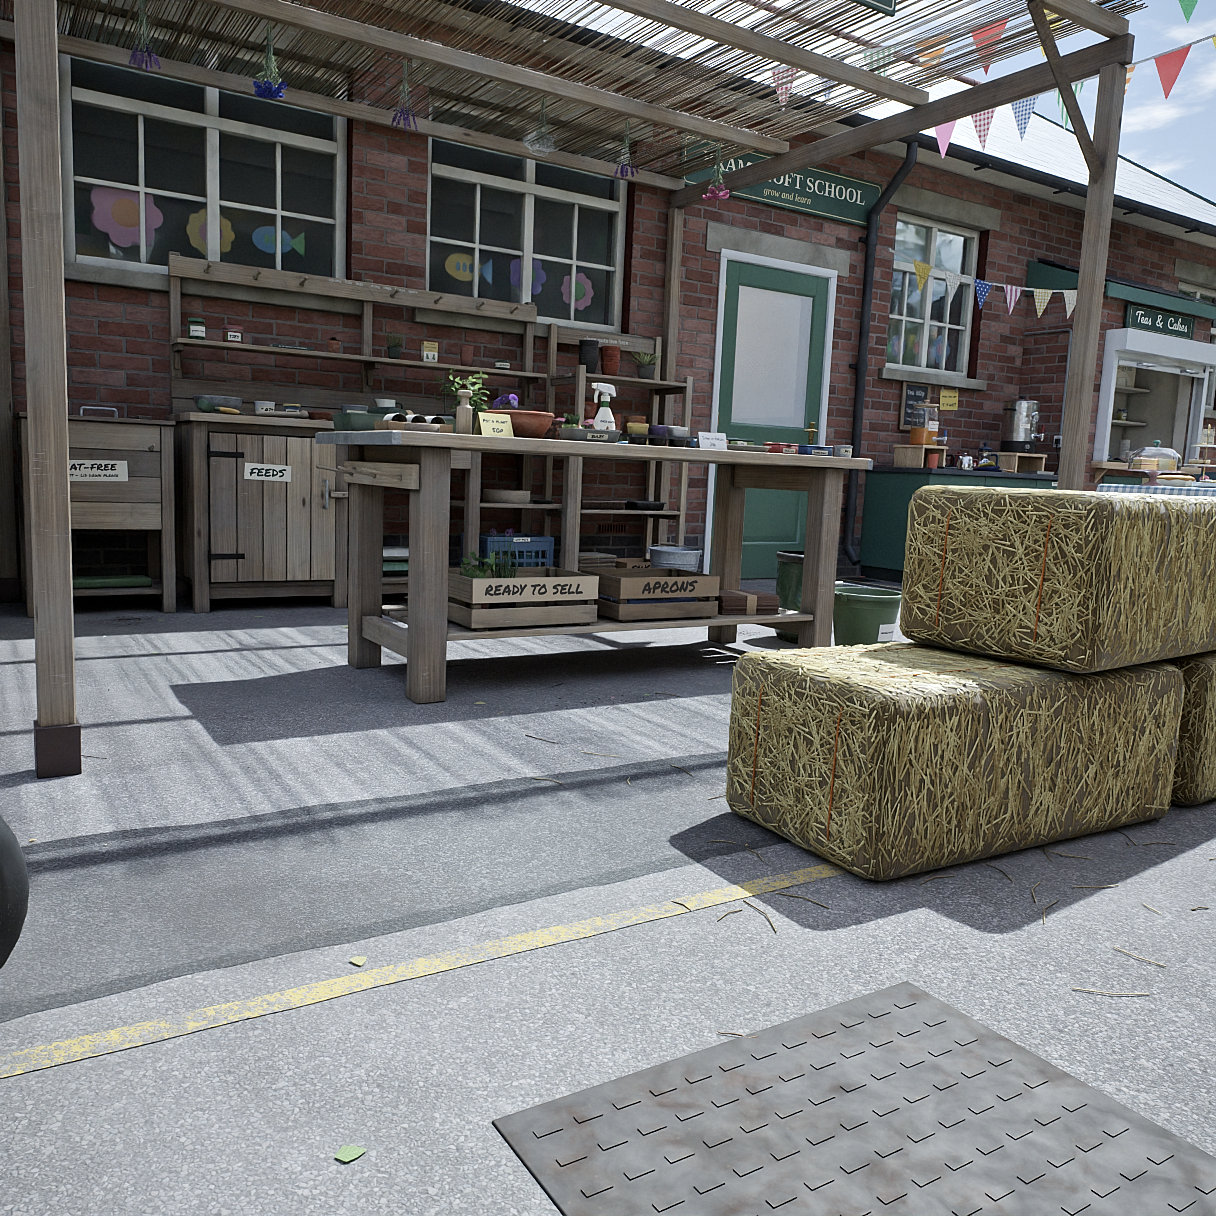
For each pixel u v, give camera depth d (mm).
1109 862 1936
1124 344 7460
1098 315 3867
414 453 2888
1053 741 1936
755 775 2012
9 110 4316
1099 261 3825
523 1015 1306
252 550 4478
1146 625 2009
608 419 3660
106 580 4334
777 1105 1138
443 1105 1117
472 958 1447
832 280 6875
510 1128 1078
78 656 3402
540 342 5790
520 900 1649
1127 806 2090
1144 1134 1116
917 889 1767
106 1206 946
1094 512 1881
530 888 1698
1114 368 7551
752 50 4004
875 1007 1359
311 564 4626
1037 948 1561
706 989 1393
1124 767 2061
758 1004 1359
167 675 3176
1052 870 1882
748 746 2026
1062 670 2009
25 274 2014
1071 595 1917
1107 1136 1109
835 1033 1291
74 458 4116
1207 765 2256
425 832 1933
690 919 1608
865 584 6840
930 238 7478
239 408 4881
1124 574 1919
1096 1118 1140
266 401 4731
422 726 2703
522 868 1781
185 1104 1099
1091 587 1893
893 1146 1074
